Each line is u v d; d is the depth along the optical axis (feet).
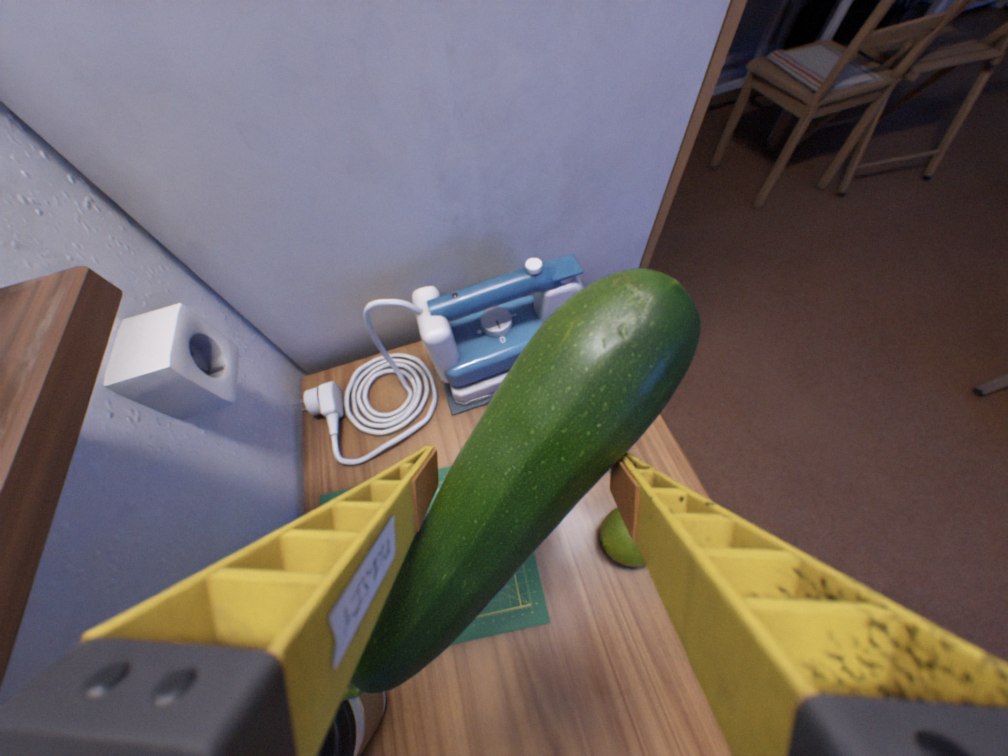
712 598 0.217
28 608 0.604
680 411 4.305
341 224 1.228
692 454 4.050
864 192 5.687
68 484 0.713
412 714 1.082
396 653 0.405
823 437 3.981
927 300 4.650
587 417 0.344
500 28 0.915
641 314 0.336
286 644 0.176
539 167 1.260
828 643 0.195
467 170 1.196
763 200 5.641
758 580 0.241
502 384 0.409
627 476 0.381
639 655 1.089
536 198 1.361
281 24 0.801
